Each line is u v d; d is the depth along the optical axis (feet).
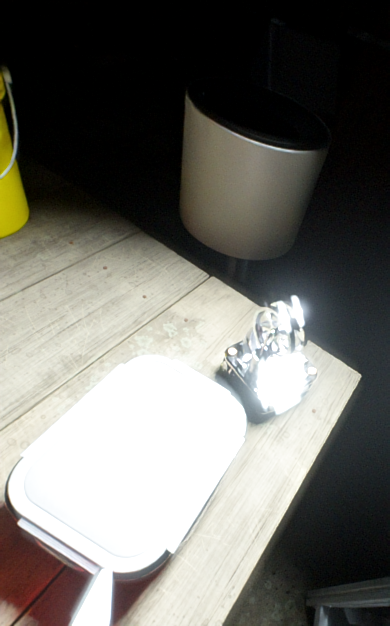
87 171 6.387
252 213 1.857
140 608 1.026
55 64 8.381
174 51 10.984
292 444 1.464
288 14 17.748
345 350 5.603
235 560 1.164
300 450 1.459
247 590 3.381
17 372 1.316
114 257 1.783
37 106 7.021
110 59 9.128
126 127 7.625
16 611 0.951
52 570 1.020
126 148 7.175
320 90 5.586
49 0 9.292
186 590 1.081
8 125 6.404
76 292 1.596
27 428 1.217
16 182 1.587
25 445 1.185
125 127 7.589
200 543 1.164
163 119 8.293
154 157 7.257
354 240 5.169
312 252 5.456
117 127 7.523
